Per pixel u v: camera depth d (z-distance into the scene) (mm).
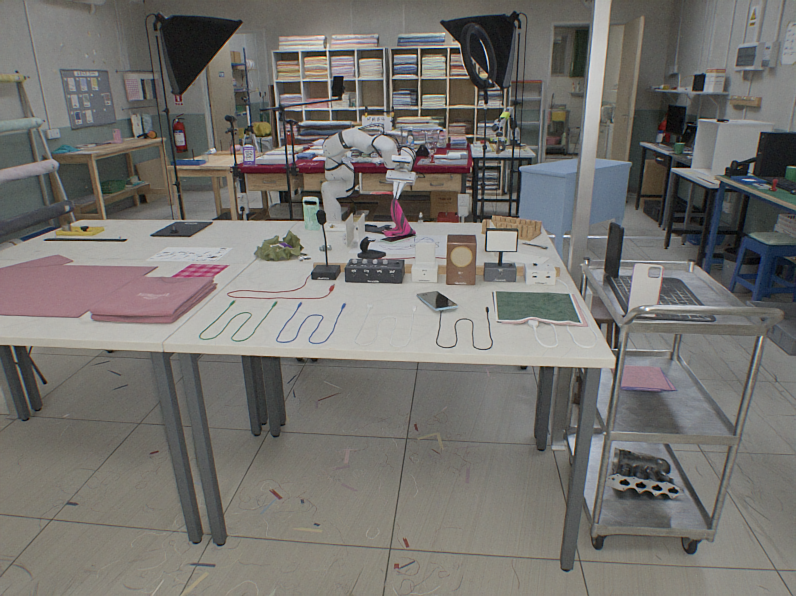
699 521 1715
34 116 5146
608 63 9352
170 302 1700
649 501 1805
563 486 2062
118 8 6547
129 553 1786
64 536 1853
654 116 6938
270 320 1645
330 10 6895
